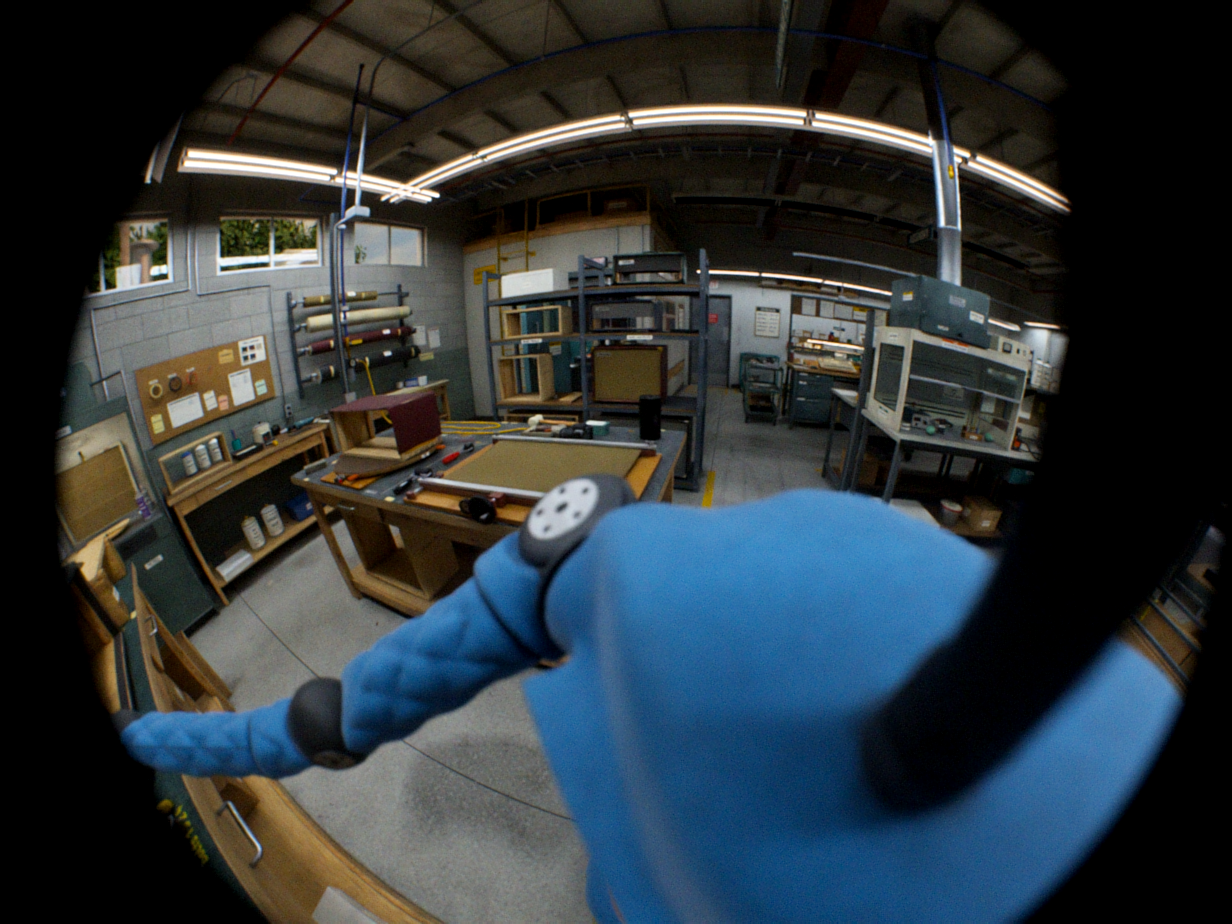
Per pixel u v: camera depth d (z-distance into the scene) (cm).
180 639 64.5
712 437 445.7
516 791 89.5
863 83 132.0
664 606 12.6
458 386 483.1
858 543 14.5
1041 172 118.7
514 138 174.2
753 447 412.6
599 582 17.7
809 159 201.4
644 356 277.7
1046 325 363.0
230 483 140.3
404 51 90.1
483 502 93.3
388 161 233.8
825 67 109.9
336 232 118.8
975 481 254.5
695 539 16.3
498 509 102.2
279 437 197.6
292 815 44.0
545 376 311.4
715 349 762.7
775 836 5.0
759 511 19.2
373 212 256.6
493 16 84.8
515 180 260.8
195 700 58.8
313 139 136.5
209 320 126.0
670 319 549.0
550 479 120.8
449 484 108.7
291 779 62.4
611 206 402.9
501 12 82.9
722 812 5.9
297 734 15.5
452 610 24.0
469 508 95.7
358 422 151.5
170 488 95.3
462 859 61.0
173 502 94.3
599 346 281.3
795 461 372.7
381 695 19.6
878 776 5.2
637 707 9.8
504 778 93.6
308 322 214.1
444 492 110.9
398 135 178.3
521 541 26.4
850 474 253.9
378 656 21.0
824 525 16.2
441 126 174.9
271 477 214.5
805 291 646.2
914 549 13.4
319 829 46.3
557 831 77.2
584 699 16.2
